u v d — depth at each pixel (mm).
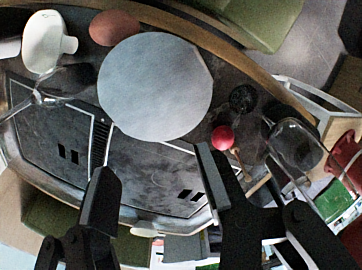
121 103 175
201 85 169
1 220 303
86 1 140
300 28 694
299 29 700
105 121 275
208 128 295
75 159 395
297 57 835
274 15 380
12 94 202
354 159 249
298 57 834
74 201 464
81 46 187
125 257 861
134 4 160
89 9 151
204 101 181
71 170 357
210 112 276
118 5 157
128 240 988
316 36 703
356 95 646
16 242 391
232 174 57
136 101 176
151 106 181
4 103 206
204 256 728
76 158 392
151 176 371
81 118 267
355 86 653
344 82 778
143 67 153
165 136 207
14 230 417
